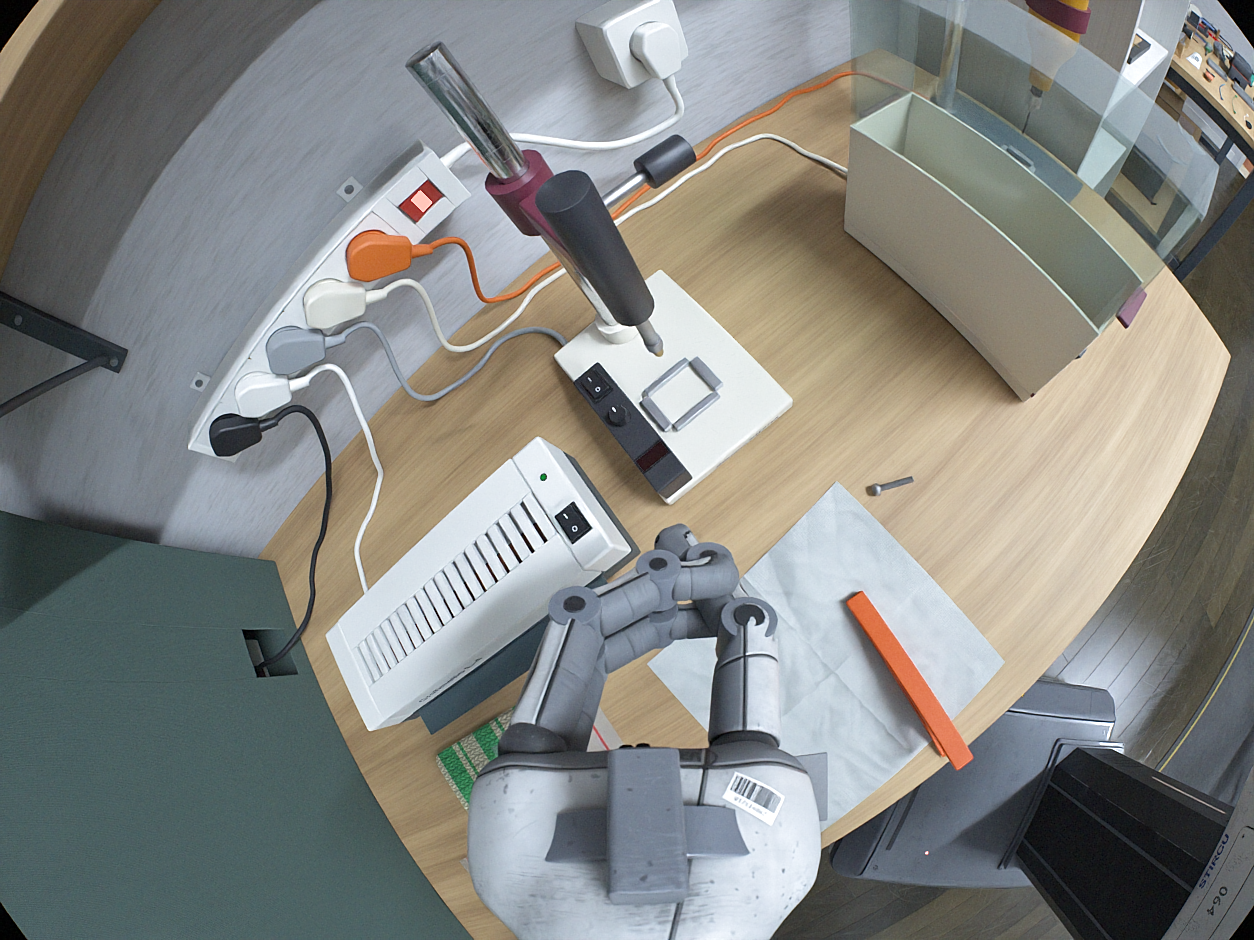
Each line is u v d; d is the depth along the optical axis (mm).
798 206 400
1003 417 311
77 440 237
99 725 182
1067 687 637
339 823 343
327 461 428
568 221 169
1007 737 608
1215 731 474
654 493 387
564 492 330
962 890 708
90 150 111
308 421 450
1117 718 676
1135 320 271
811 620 330
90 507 285
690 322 388
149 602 306
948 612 298
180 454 350
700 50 348
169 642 305
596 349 409
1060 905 307
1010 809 564
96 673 206
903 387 342
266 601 463
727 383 368
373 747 420
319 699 441
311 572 483
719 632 164
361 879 308
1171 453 242
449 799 383
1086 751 499
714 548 192
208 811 230
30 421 180
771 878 81
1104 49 160
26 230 98
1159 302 259
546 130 356
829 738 306
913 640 303
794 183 407
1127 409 267
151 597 311
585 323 439
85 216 140
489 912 345
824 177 398
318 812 332
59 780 112
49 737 125
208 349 305
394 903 313
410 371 498
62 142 85
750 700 132
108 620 247
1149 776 325
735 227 415
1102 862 282
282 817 294
